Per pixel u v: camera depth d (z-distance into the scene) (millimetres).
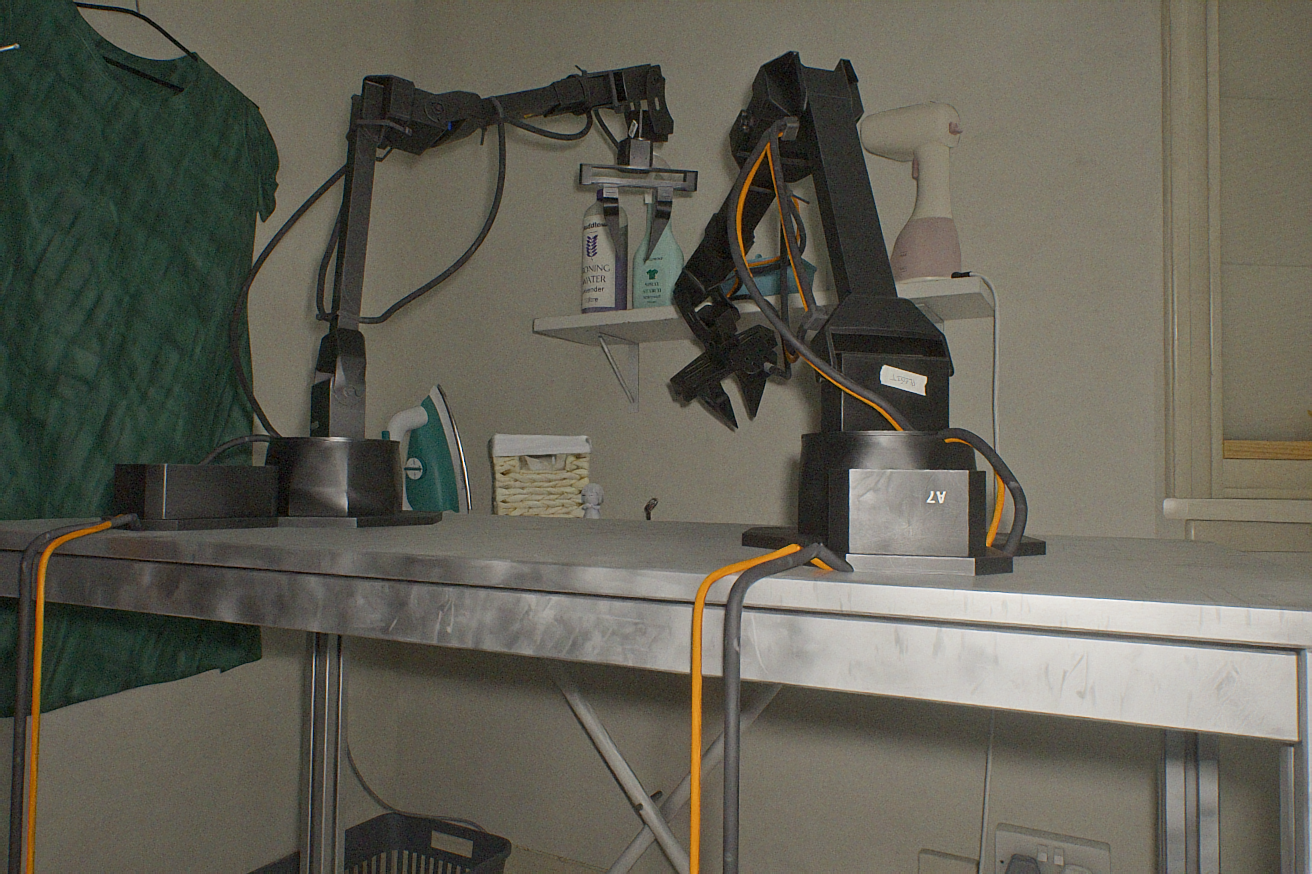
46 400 1186
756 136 801
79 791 1282
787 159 841
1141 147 1212
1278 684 344
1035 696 379
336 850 1134
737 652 400
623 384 1556
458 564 507
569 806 1625
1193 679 355
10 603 1113
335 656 1133
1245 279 1233
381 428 1806
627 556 523
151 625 1294
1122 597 366
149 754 1374
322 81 1679
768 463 1461
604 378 1625
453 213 1823
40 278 1180
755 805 1447
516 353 1727
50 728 1248
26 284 1162
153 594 618
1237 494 1243
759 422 1471
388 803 1817
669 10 1589
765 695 1238
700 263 1029
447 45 1850
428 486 1580
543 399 1691
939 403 639
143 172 1292
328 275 1688
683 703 1519
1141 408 1199
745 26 1514
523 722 1683
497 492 1331
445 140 960
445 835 1759
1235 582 427
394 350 1840
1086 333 1236
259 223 1554
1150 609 361
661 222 1104
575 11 1691
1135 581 425
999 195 1300
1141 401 1199
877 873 1347
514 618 492
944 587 396
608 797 1585
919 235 1200
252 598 578
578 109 1022
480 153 1794
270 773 1567
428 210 1857
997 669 386
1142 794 1180
